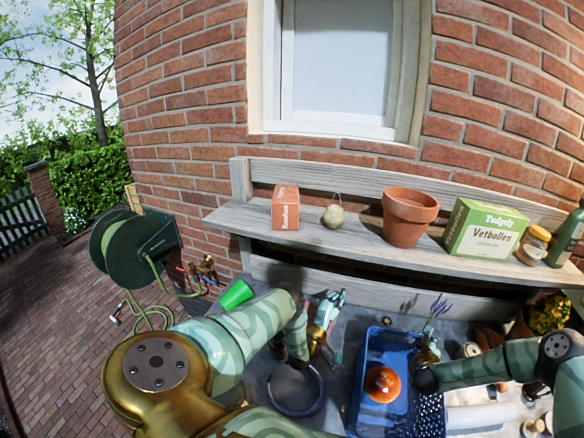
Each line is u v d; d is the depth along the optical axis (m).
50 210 2.061
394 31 0.442
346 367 0.445
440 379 0.201
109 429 0.529
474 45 0.273
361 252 0.396
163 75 0.563
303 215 0.542
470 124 0.361
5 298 0.910
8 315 0.785
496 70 0.276
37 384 0.502
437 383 0.207
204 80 0.530
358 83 0.566
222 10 0.409
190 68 0.523
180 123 0.629
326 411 0.344
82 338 0.992
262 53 0.543
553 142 0.267
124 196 3.190
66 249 1.924
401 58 0.477
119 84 0.638
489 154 0.371
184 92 0.572
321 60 0.566
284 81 0.629
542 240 0.290
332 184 0.533
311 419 0.328
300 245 0.436
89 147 8.550
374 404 0.344
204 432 0.063
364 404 0.347
